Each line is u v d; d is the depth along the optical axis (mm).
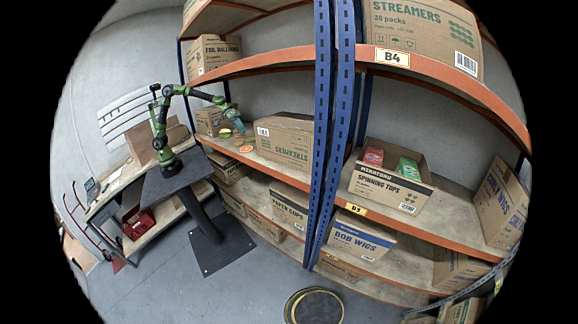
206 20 502
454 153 419
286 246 1157
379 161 442
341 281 861
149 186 624
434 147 493
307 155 522
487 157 253
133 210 1000
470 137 319
